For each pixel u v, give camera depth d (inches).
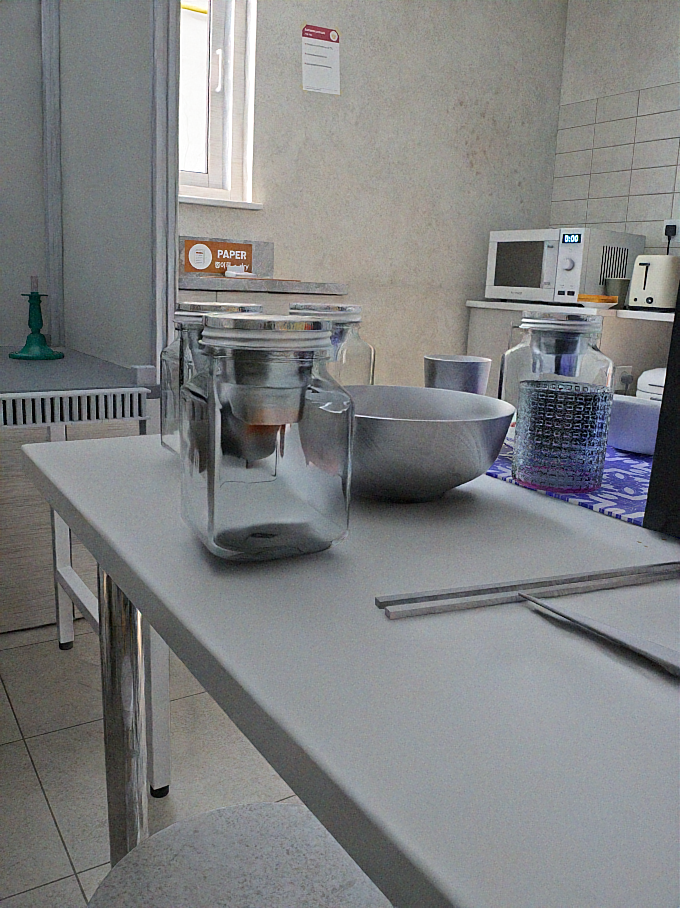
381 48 102.25
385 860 8.45
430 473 19.76
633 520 20.29
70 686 64.23
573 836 8.36
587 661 12.52
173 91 41.04
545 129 122.05
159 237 42.38
